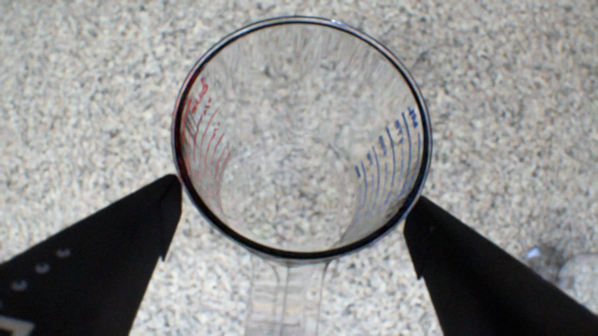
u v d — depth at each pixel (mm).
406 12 477
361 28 475
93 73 478
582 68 462
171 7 486
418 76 466
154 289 443
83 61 481
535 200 444
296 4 481
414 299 434
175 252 448
